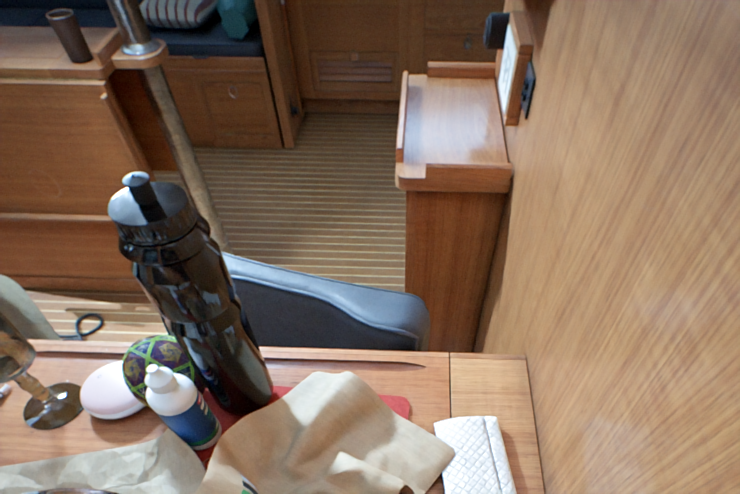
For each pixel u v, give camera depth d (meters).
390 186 2.156
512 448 0.476
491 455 0.452
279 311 0.627
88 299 1.747
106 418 0.482
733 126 0.199
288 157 2.294
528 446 0.477
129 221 0.292
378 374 0.529
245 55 2.012
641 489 0.266
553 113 0.469
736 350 0.192
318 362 0.544
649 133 0.272
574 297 0.388
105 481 0.455
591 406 0.343
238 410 0.470
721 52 0.209
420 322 0.564
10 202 1.390
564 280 0.416
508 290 0.660
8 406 0.505
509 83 0.607
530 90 0.555
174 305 0.341
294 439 0.464
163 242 0.303
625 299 0.295
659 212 0.257
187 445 0.437
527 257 0.556
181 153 1.357
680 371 0.232
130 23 1.094
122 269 1.686
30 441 0.481
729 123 0.202
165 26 2.016
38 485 0.452
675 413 0.235
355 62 2.287
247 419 0.446
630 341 0.286
